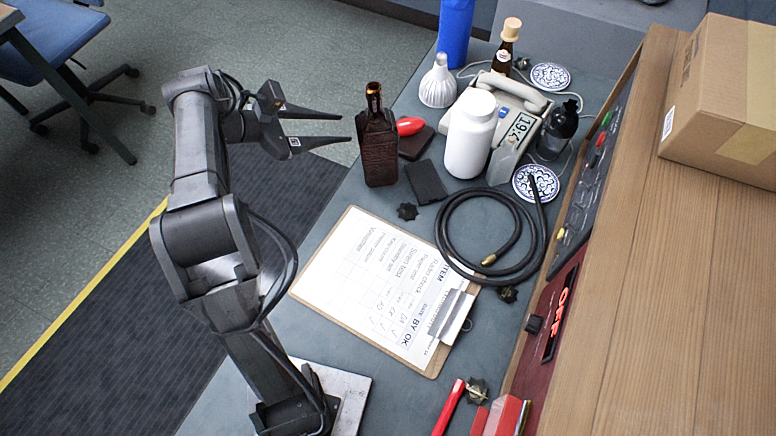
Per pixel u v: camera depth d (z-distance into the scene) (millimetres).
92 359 1435
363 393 677
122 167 1850
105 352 1447
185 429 661
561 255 698
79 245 1655
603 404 398
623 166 542
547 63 1079
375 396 686
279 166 1854
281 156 709
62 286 1569
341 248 817
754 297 453
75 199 1764
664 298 452
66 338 1470
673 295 454
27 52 1325
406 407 678
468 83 1057
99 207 1745
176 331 1484
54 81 1429
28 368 1419
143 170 1842
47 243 1659
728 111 471
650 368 415
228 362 712
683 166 542
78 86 1866
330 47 2262
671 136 523
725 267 470
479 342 731
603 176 628
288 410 527
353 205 868
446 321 731
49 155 1882
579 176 853
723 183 529
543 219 839
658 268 469
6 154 1884
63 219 1715
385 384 696
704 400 401
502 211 866
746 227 497
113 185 1801
